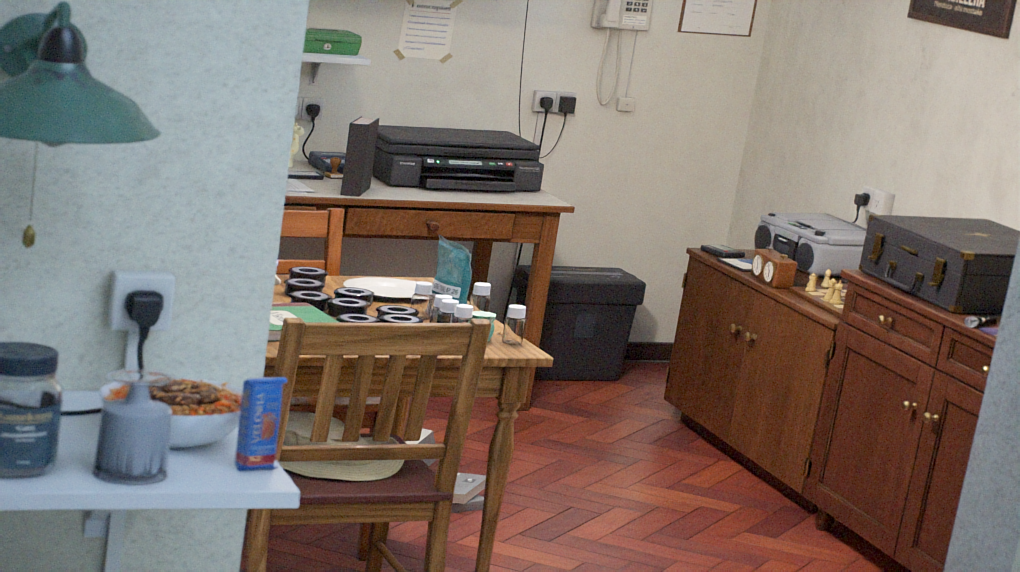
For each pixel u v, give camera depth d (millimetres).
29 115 2013
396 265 6544
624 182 6670
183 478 2074
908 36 5831
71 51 2057
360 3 6244
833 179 6194
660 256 6789
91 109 2031
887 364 4955
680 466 5760
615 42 6509
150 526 2429
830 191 6208
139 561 2439
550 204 5975
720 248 6016
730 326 5744
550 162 6577
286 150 2330
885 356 4965
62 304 2315
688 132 6676
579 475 5593
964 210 5533
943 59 5658
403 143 6038
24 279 2294
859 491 5071
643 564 4946
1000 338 2840
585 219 6673
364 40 6284
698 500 5473
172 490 2035
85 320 2328
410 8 6290
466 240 5951
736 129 6719
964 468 4649
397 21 6294
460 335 3939
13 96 2029
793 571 4993
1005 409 2822
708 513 5373
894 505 4900
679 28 6550
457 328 3929
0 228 2269
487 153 6116
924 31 5754
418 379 3960
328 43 6048
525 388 4250
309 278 4645
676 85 6612
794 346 5461
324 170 6130
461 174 6046
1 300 2294
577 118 6555
